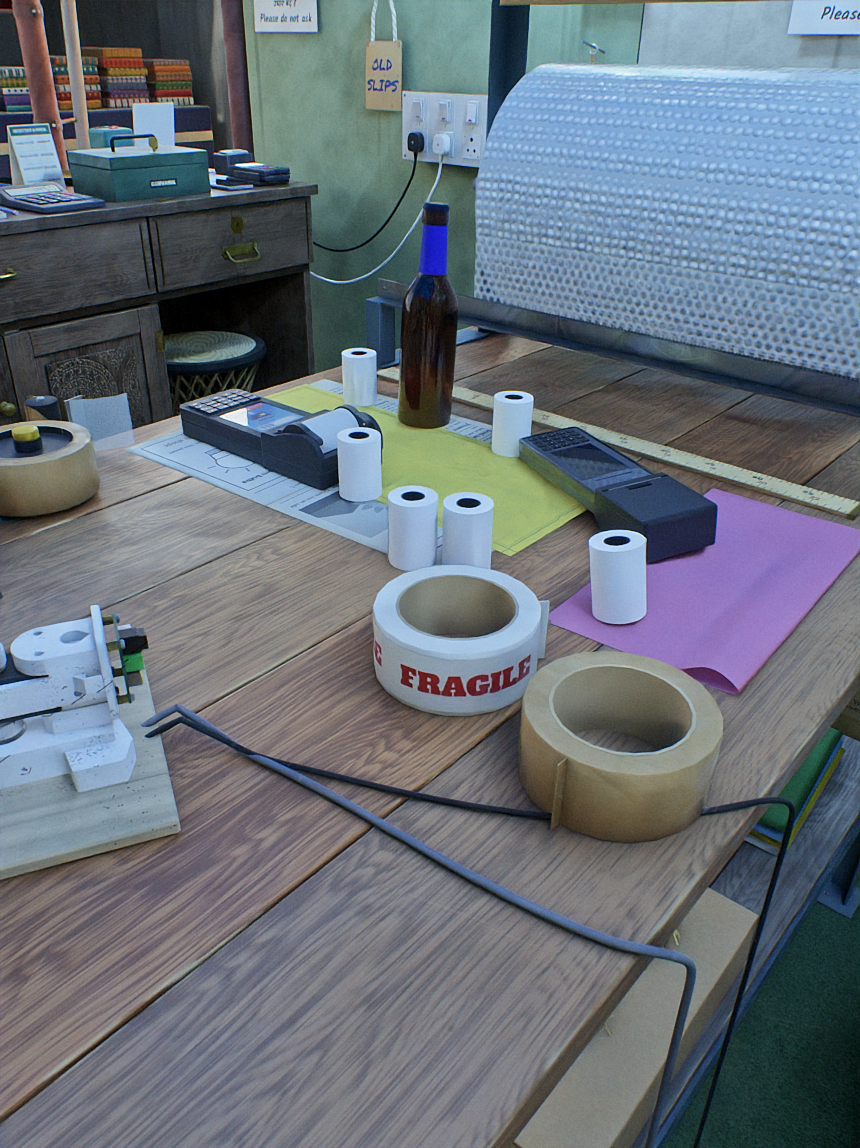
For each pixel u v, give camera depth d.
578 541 0.775
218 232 2.142
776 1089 1.177
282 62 2.420
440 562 0.739
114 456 0.919
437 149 2.101
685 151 0.925
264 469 0.896
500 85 1.185
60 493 0.789
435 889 0.452
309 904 0.443
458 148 2.092
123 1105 0.358
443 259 0.924
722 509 0.831
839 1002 1.286
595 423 1.020
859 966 1.337
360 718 0.567
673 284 0.976
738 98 0.915
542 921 0.436
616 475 0.816
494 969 0.413
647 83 0.984
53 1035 0.383
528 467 0.907
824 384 0.839
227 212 2.142
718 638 0.634
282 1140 0.347
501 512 0.818
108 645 0.486
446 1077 0.370
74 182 2.064
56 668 0.479
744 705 0.583
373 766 0.529
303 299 2.444
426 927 0.432
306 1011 0.394
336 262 2.565
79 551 0.747
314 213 2.550
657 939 0.437
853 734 1.764
